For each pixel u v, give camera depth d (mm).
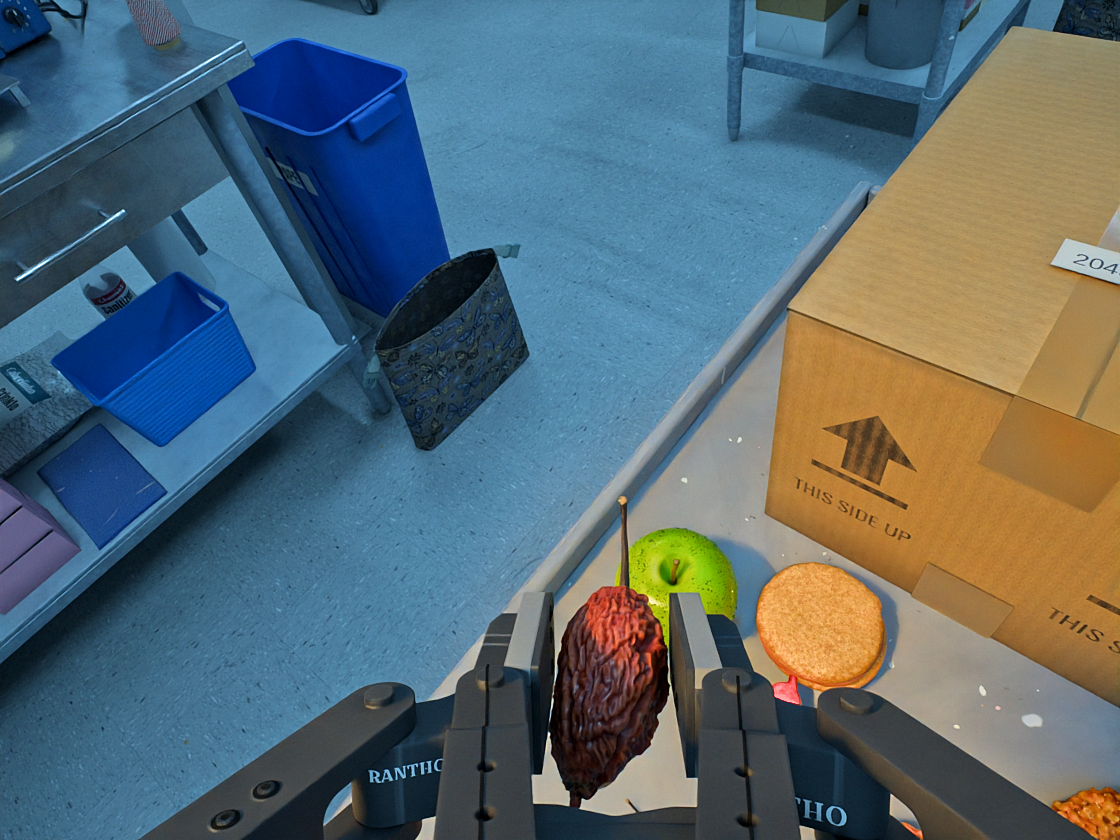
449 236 2192
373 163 1560
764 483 542
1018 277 353
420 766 120
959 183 402
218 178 1173
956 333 338
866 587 458
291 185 1708
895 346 339
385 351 1434
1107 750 404
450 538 1535
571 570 515
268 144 1613
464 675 131
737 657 144
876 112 2239
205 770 1314
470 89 2741
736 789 92
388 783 119
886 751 107
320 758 108
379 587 1490
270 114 1789
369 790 119
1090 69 448
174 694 1415
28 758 1381
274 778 104
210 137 1505
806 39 1965
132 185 1077
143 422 1406
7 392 1484
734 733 104
